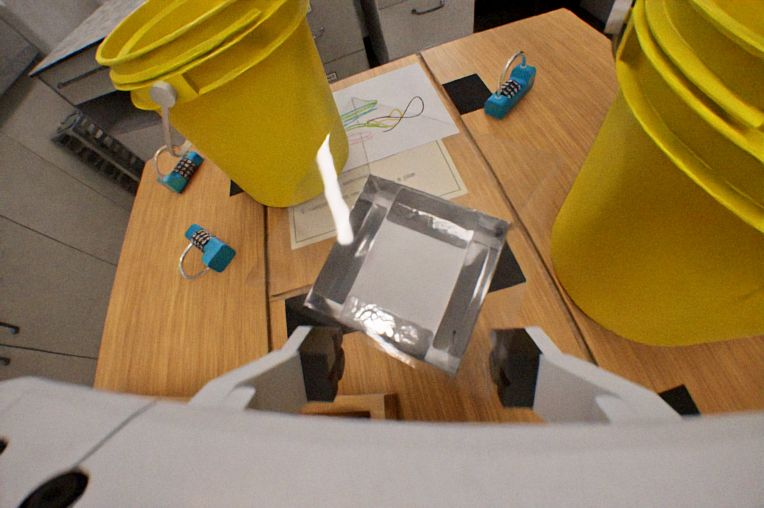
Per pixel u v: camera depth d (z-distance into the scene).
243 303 0.293
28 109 0.899
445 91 0.367
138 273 0.352
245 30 0.173
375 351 0.241
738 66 0.065
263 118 0.227
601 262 0.163
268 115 0.227
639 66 0.107
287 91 0.225
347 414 0.214
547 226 0.254
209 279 0.319
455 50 0.404
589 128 0.290
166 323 0.306
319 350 0.080
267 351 0.264
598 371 0.061
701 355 0.181
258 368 0.071
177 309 0.311
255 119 0.224
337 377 0.088
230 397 0.060
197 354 0.279
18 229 0.796
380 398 0.177
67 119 0.997
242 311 0.289
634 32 0.101
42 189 0.900
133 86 0.181
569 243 0.196
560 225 0.215
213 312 0.297
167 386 0.270
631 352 0.195
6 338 0.691
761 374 0.166
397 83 0.398
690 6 0.072
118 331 0.318
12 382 0.051
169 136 0.213
